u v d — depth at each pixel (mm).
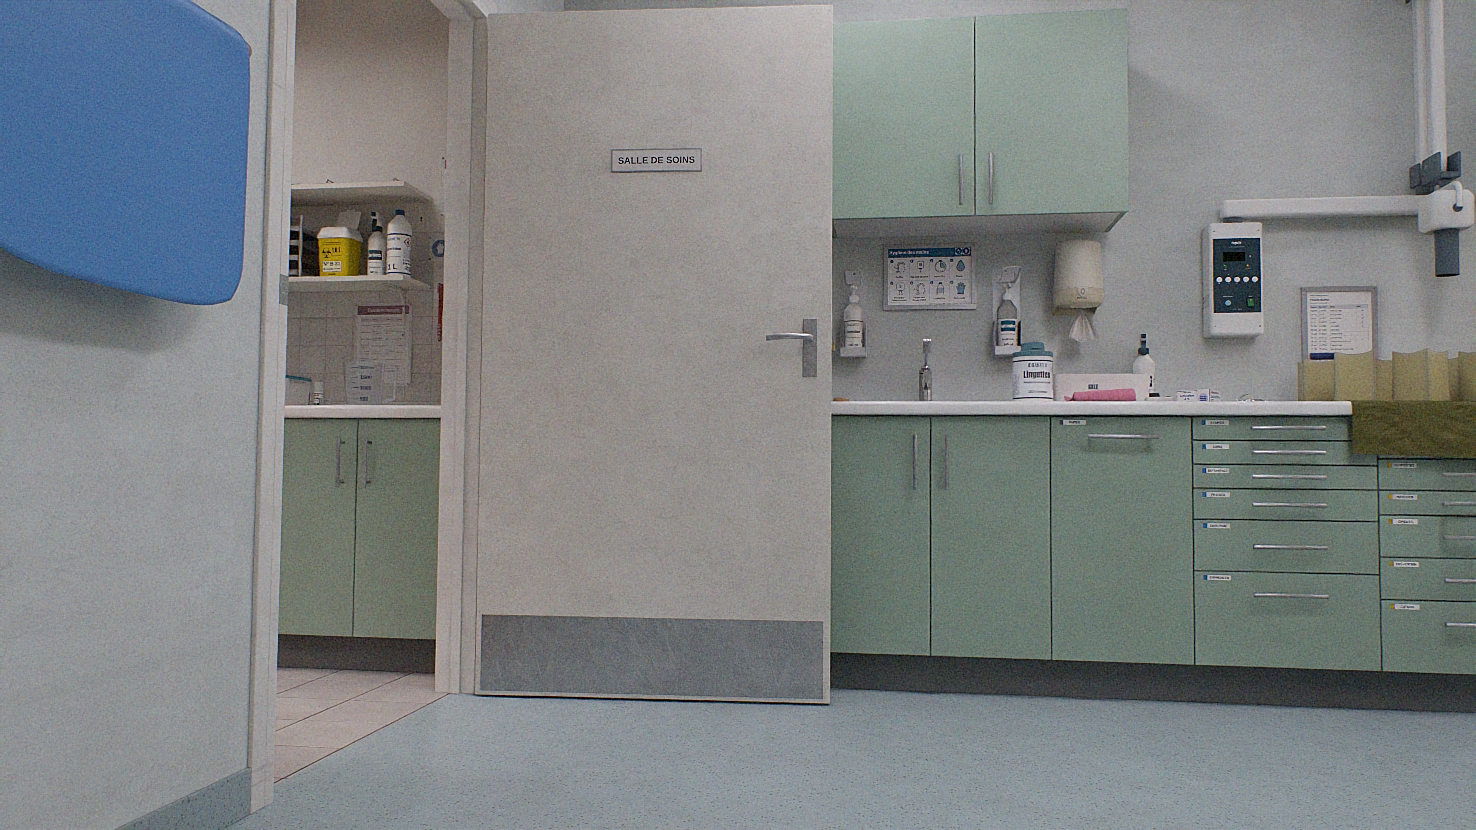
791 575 3064
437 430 3437
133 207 1611
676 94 3159
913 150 3500
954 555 3194
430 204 4101
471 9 3199
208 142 1791
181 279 1722
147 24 1641
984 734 2733
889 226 3661
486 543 3138
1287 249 3627
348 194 3991
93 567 1670
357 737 2649
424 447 3441
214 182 1807
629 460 3117
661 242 3141
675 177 3147
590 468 3125
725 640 3069
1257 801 2199
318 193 3980
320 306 4139
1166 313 3675
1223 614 3074
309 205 4167
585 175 3168
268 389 2117
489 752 2521
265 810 2087
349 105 4171
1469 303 3535
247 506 2069
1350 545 3033
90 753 1665
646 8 4003
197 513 1920
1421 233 3567
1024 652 3151
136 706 1766
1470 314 3532
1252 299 3539
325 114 4184
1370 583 3021
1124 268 3703
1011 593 3164
